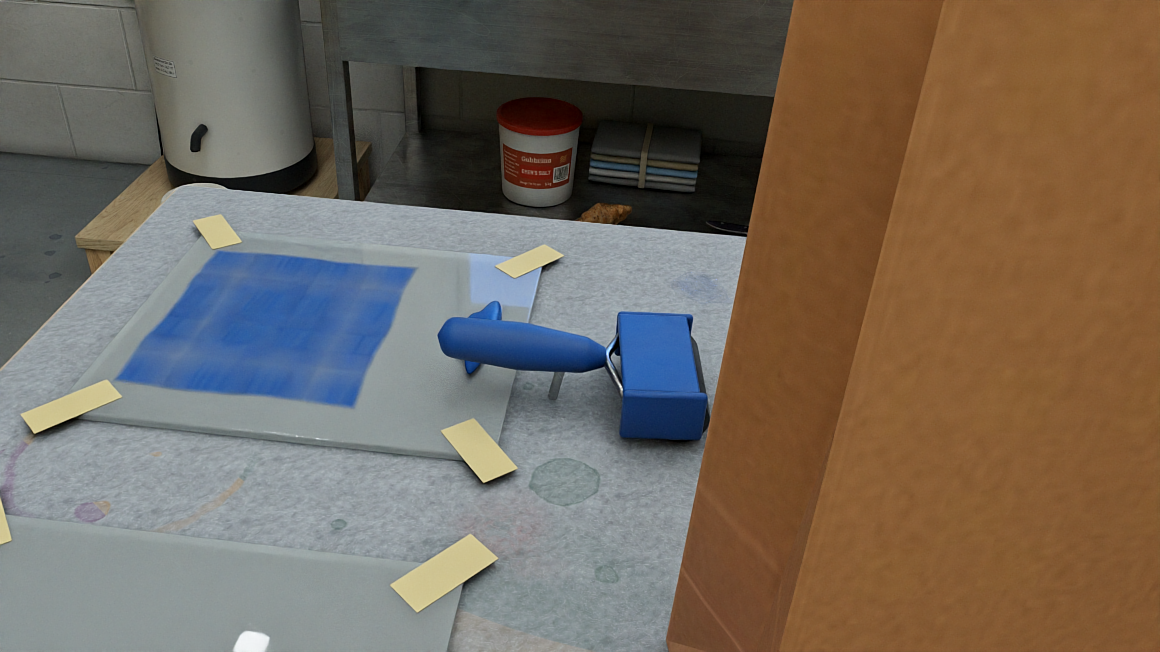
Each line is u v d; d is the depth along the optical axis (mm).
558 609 468
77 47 2583
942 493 272
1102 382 255
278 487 526
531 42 1803
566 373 622
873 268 287
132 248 722
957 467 267
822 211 295
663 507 528
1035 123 212
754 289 329
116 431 556
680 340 587
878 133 272
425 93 2558
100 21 2535
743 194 2357
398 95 2569
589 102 2526
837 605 293
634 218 2228
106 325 641
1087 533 289
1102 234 229
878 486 268
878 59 264
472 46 1819
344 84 1905
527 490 534
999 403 256
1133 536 292
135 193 2315
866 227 285
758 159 2528
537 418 585
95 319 645
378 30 1819
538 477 543
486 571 486
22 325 2107
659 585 484
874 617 299
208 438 556
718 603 399
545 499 529
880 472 265
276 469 538
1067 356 249
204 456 543
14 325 2106
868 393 249
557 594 476
